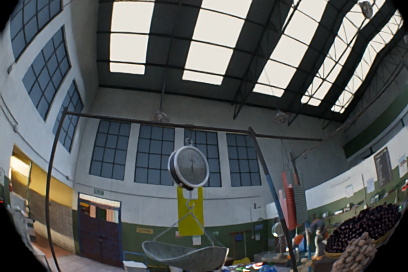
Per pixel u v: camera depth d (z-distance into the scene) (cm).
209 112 745.7
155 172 562.1
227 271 229.8
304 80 735.0
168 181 557.8
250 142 730.7
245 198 580.6
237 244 475.7
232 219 526.5
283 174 105.1
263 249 476.1
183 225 88.9
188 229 89.5
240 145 709.8
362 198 217.3
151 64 627.3
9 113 129.2
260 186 620.5
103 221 408.3
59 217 339.4
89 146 524.0
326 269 79.3
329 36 559.5
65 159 389.0
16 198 110.4
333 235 107.4
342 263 44.4
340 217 260.3
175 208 504.6
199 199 106.3
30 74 195.3
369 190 204.2
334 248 92.1
